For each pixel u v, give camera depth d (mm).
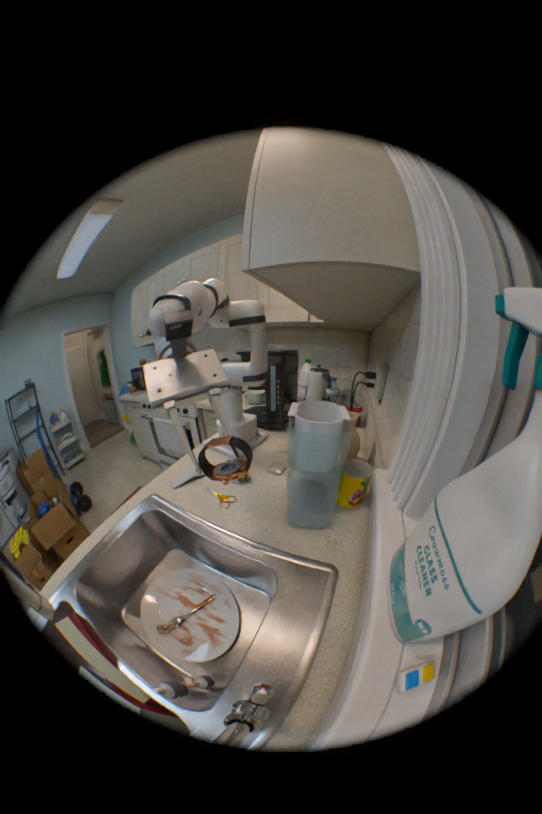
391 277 223
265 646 166
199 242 1087
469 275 79
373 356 935
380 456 460
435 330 162
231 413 625
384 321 587
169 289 1130
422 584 91
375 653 83
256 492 481
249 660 141
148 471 1866
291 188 129
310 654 153
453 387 152
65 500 692
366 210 130
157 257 1238
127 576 291
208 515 402
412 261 162
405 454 251
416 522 223
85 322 1469
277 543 349
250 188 136
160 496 432
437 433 186
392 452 360
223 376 288
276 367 680
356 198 118
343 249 191
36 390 950
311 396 1070
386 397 502
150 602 279
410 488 229
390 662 69
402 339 345
